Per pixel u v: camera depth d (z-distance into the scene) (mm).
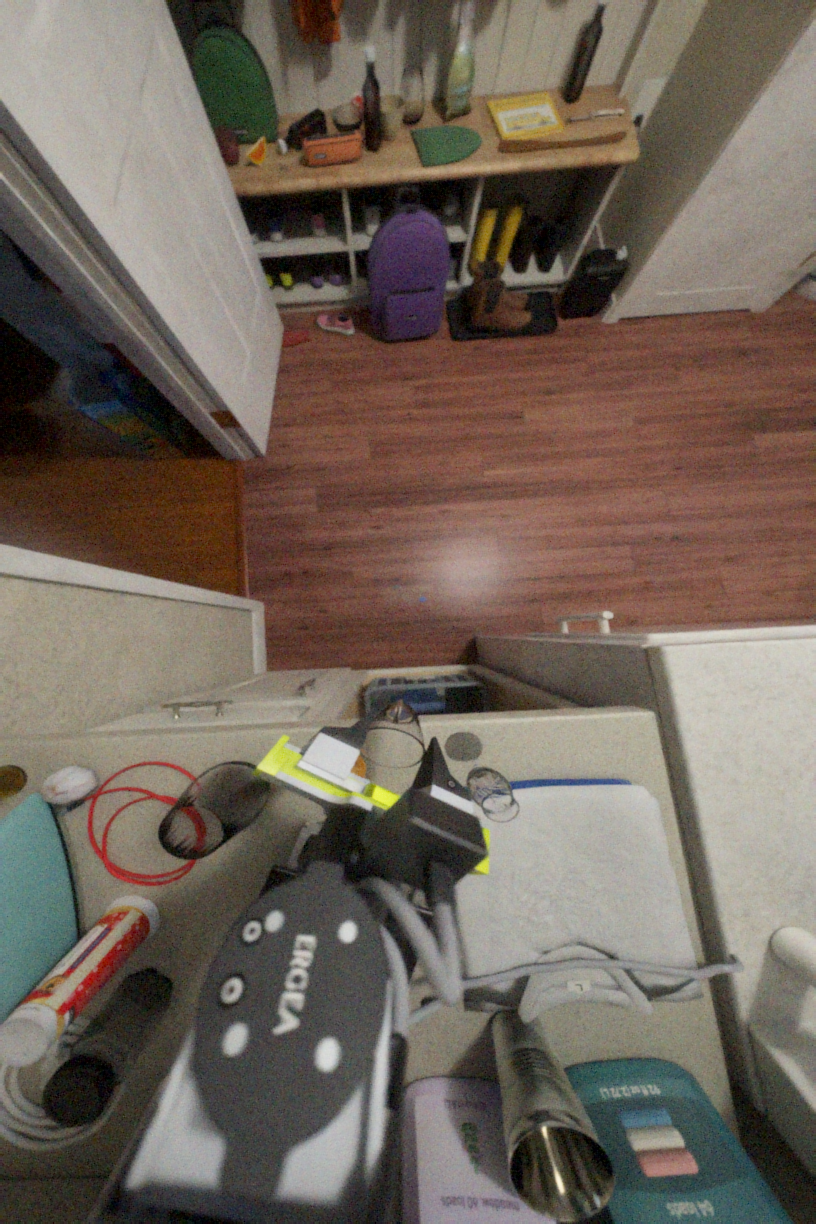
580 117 1042
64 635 531
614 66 1033
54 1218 311
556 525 1347
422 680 1031
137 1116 341
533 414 1415
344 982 103
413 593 1327
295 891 123
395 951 138
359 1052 91
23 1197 324
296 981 102
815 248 1213
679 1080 316
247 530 1384
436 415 1428
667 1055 334
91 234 625
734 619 1275
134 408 1192
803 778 359
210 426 1189
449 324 1486
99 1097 272
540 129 1038
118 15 621
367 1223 82
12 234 618
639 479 1362
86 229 617
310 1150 93
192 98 824
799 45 768
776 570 1296
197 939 361
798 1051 308
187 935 362
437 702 1058
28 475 1449
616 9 936
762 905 344
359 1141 95
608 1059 335
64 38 536
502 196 1331
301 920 116
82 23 561
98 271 686
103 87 605
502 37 971
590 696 536
